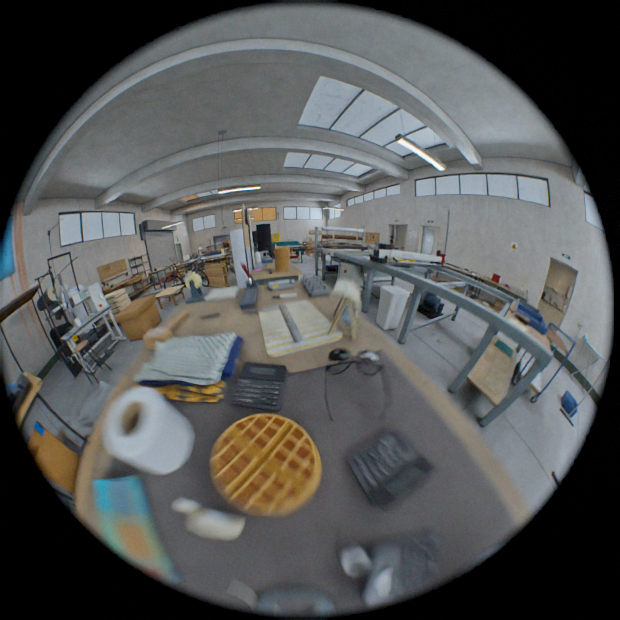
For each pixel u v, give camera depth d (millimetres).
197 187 4623
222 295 840
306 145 2872
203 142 2005
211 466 149
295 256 6926
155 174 2040
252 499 97
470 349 1370
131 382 258
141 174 1731
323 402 294
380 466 152
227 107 1067
